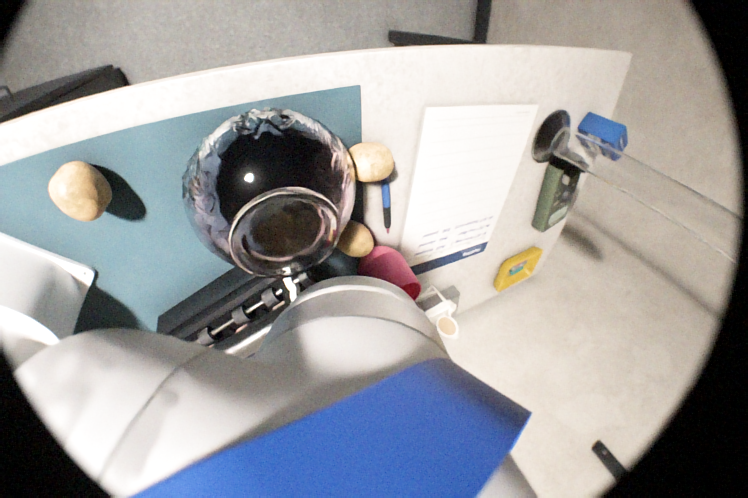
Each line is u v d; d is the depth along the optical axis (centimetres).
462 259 53.8
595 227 95.2
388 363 6.2
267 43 97.4
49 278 21.3
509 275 65.0
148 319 31.8
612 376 52.7
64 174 17.4
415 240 43.3
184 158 24.1
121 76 82.0
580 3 78.9
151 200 24.7
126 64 81.8
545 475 39.8
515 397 52.9
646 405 45.6
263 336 25.1
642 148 74.5
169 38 83.6
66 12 65.5
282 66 23.6
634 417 44.3
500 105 35.3
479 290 65.9
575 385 52.8
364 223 37.8
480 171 40.7
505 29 111.2
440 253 48.2
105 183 20.5
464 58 30.1
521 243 61.6
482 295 68.5
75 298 24.0
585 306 69.2
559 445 43.6
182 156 23.9
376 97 28.7
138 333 5.5
